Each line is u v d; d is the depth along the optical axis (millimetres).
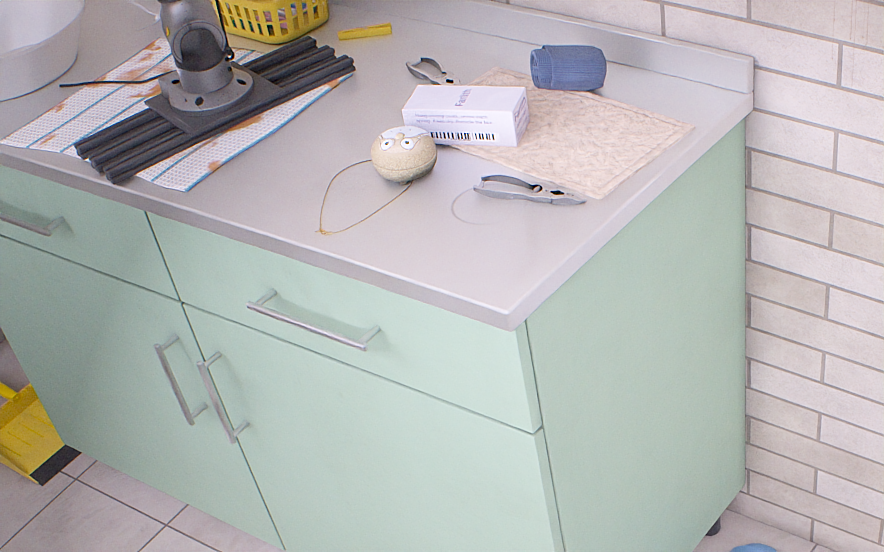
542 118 1505
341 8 1743
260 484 1937
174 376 1817
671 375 1713
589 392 1529
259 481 1930
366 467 1719
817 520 2127
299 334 1552
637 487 1767
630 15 1545
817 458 2011
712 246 1656
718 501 2069
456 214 1390
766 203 1675
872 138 1512
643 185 1413
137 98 1608
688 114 1508
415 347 1446
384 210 1402
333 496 1836
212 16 1439
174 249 1553
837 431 1941
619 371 1575
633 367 1604
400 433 1606
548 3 1592
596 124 1492
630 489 1750
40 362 2046
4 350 2593
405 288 1332
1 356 2580
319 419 1687
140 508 2278
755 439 2052
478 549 1729
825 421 1938
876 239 1628
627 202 1394
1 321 2010
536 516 1588
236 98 1517
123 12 1795
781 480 2097
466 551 1751
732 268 1740
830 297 1745
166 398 1887
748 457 2095
